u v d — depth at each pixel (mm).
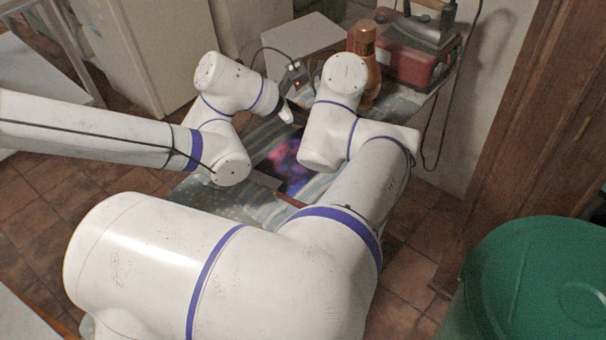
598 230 974
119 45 2310
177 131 863
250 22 2667
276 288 345
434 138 2012
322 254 382
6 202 2344
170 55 2483
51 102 722
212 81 946
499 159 1109
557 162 1003
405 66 1364
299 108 1173
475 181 1220
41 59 2870
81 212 2262
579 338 814
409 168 687
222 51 2818
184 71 2620
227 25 2586
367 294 404
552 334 822
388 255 1972
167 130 847
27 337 1083
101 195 2332
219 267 361
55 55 3318
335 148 889
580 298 870
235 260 364
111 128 770
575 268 908
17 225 2233
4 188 2415
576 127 919
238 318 343
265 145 1271
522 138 1022
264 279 351
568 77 861
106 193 2344
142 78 2411
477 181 1215
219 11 2551
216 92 972
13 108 673
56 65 3223
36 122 692
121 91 2801
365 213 517
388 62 1401
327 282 354
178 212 417
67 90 2615
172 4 2334
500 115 1028
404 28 1379
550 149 989
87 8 2288
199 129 989
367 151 719
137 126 806
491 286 894
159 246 379
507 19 1438
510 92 973
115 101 2881
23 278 2020
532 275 904
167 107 2651
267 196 1142
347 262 394
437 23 1325
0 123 661
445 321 1115
